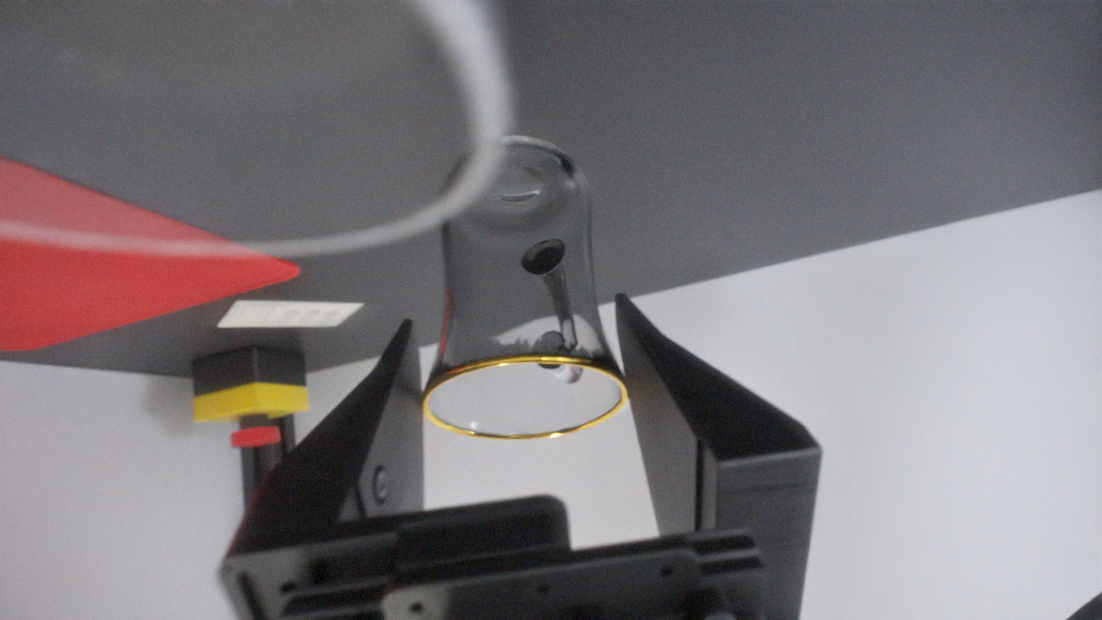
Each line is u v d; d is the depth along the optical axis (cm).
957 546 50.3
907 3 22.7
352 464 12.3
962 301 53.0
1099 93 33.2
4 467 44.6
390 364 15.7
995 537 49.7
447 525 10.9
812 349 55.7
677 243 46.2
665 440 14.6
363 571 11.2
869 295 55.1
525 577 9.7
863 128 32.4
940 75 28.4
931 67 27.5
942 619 49.8
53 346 44.7
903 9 23.1
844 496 53.1
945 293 53.5
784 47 24.1
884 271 55.1
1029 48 27.4
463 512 10.9
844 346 55.0
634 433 58.8
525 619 10.2
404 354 16.3
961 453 51.3
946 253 54.0
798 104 28.7
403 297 47.7
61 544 47.1
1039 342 51.0
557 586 9.9
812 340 55.8
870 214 47.4
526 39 21.1
